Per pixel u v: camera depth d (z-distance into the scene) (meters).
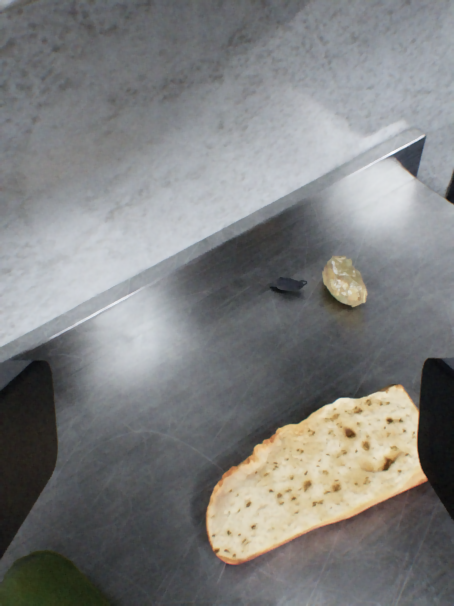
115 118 0.403
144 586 0.419
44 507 0.459
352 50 0.493
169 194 0.482
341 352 0.526
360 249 0.600
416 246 0.597
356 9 0.465
